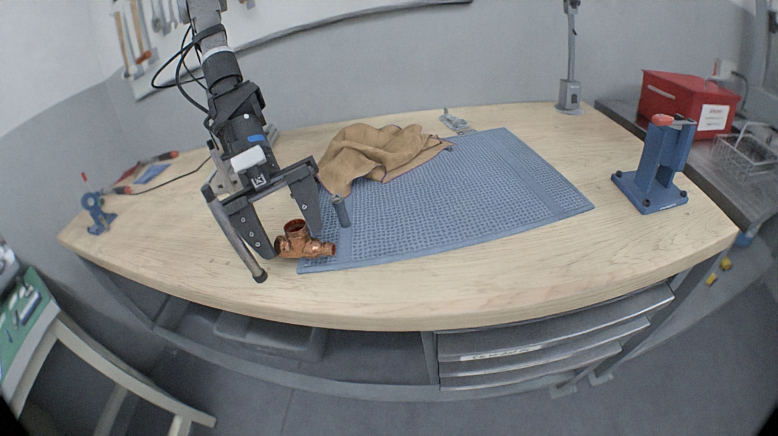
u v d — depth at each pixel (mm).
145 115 845
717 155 305
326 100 780
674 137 224
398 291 266
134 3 534
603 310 272
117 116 853
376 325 255
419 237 329
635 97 654
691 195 255
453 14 622
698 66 522
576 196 332
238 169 244
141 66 708
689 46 499
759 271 343
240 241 267
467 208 361
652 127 254
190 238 392
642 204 268
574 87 569
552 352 312
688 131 198
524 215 325
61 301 405
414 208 381
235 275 309
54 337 184
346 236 351
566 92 582
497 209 347
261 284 293
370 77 735
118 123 862
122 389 485
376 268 299
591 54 617
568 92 579
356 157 490
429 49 680
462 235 318
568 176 381
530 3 575
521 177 399
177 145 913
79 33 533
